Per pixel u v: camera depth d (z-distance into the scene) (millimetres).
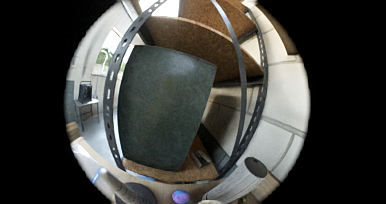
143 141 166
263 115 167
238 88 331
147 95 149
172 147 181
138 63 132
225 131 347
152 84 147
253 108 219
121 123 148
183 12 209
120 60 86
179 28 120
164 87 152
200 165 254
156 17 80
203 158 291
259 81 176
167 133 171
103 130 778
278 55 84
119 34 827
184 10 192
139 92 145
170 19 90
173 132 173
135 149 167
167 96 157
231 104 364
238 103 313
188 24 103
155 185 89
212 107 565
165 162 189
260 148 134
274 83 129
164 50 137
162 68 144
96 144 433
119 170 77
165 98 157
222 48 154
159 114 161
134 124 155
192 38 153
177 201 53
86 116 587
